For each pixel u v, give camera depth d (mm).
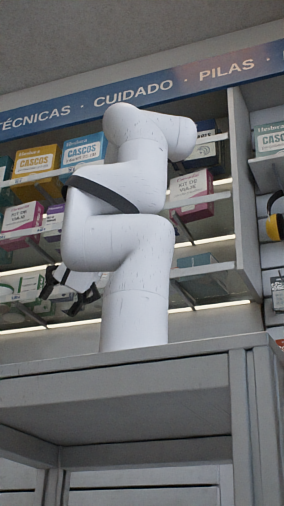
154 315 863
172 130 1137
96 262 943
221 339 617
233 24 2541
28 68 2786
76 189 986
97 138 2205
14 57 2731
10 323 2156
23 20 2554
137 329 842
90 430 919
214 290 1845
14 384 694
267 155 1964
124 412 824
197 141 1961
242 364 594
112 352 661
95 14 2517
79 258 941
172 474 1171
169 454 935
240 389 582
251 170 1943
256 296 1804
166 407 797
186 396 624
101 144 2181
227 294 1847
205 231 2059
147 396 628
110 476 1213
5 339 2127
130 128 1055
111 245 929
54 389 669
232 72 2041
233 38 2553
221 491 1144
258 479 541
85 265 949
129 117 1068
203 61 2120
